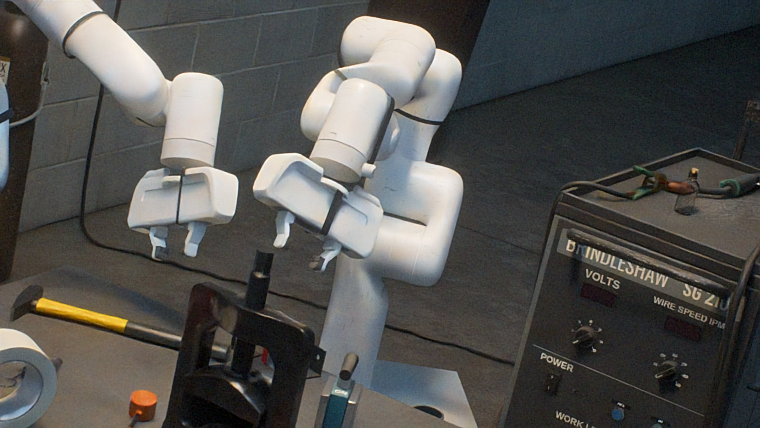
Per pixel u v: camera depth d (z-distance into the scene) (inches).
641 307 134.88
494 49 314.84
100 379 85.80
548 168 282.39
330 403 85.39
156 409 83.91
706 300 131.97
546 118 317.86
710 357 132.52
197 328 78.32
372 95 90.70
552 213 140.88
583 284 137.02
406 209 105.10
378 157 93.92
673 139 324.71
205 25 220.13
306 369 75.92
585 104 337.54
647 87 368.62
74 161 203.84
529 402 141.39
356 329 104.58
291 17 240.32
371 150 91.25
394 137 93.82
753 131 348.61
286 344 75.73
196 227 91.83
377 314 104.74
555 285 138.50
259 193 87.39
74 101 199.69
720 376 129.62
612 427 137.80
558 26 342.32
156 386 86.48
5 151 101.08
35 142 195.24
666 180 147.69
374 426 87.68
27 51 174.17
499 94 325.05
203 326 78.01
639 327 135.23
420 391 111.08
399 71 98.15
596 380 137.90
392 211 105.70
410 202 104.71
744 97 382.57
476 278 219.72
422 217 105.20
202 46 221.22
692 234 136.15
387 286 209.25
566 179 278.10
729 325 128.37
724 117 355.84
